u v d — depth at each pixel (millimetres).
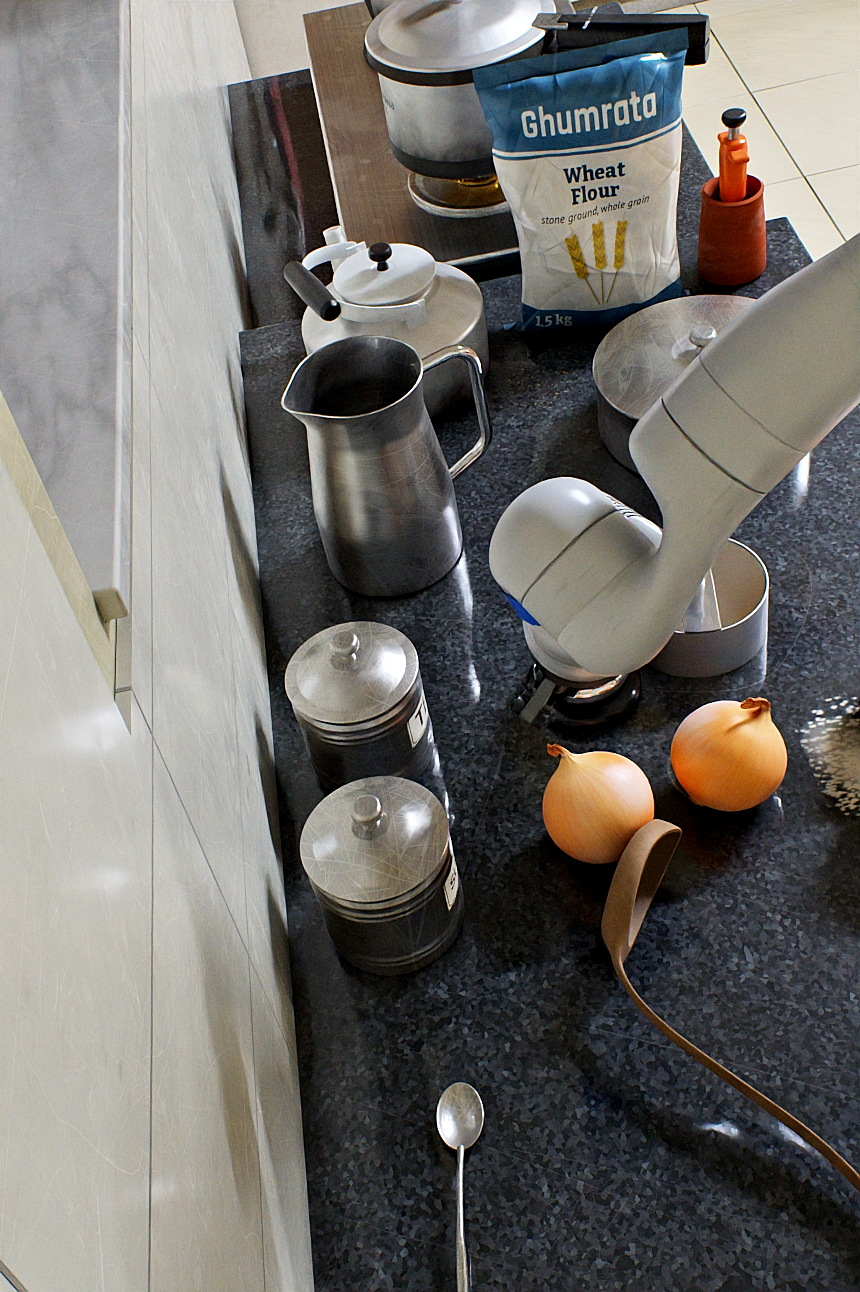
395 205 1675
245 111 2109
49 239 901
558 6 1961
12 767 476
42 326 834
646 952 963
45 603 556
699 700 1103
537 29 1526
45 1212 430
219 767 868
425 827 937
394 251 1378
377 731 1030
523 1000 952
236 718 973
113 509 711
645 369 1272
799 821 1016
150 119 1183
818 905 969
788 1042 907
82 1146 474
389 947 952
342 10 2054
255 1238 712
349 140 1796
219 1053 709
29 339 827
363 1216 871
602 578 705
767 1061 900
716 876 995
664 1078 902
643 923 978
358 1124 911
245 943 838
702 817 1030
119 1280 487
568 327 1443
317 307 1306
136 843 624
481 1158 884
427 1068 929
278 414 1432
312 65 1952
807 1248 824
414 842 927
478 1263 844
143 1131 549
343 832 935
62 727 545
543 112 1288
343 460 1138
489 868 1026
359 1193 881
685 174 1817
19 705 497
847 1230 828
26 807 483
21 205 936
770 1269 820
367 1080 930
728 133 1383
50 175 958
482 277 1600
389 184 1709
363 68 1923
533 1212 858
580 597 708
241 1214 691
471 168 1585
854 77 3438
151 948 614
